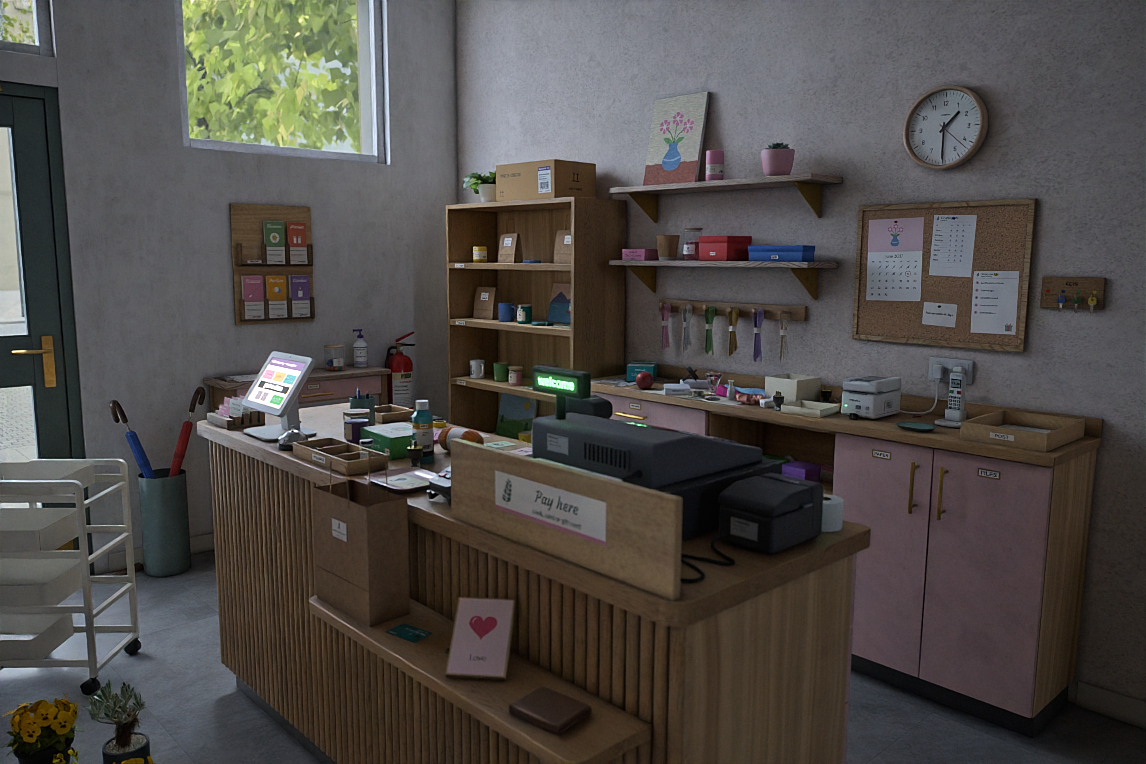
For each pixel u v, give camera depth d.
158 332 4.064
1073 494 2.650
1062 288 2.781
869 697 2.919
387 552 1.852
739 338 3.737
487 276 4.830
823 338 3.442
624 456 1.665
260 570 2.617
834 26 3.284
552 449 1.818
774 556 1.574
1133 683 2.751
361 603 1.849
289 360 2.619
